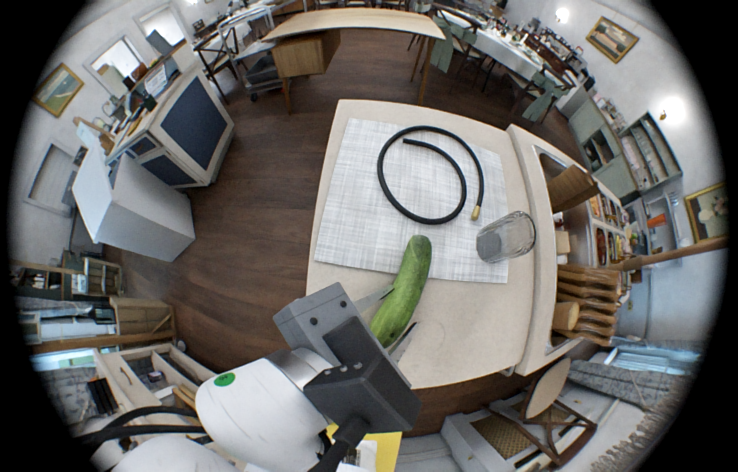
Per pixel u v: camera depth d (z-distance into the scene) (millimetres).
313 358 127
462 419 731
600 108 768
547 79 721
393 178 338
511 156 372
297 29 606
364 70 1495
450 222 323
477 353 270
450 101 1426
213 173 1129
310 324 143
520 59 767
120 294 770
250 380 84
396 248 310
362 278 300
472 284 301
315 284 295
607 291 168
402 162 346
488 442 408
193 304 947
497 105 1492
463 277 302
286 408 76
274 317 164
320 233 312
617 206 384
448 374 261
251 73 1155
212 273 1018
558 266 388
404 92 1417
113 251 906
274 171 1196
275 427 61
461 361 267
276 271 1049
